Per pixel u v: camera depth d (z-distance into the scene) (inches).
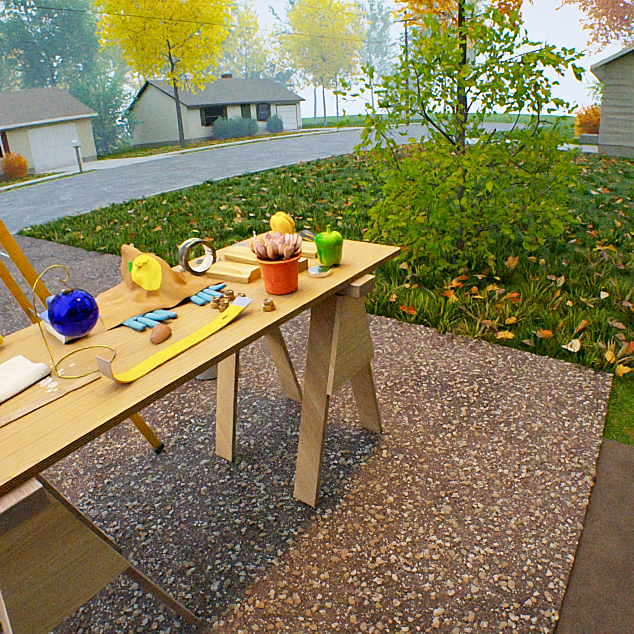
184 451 67.55
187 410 76.98
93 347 36.50
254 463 64.53
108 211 266.34
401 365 86.25
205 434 71.07
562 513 51.54
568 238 158.53
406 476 60.25
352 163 389.80
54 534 26.21
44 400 29.27
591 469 57.25
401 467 61.89
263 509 56.52
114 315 40.89
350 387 80.71
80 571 28.34
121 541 52.29
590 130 760.70
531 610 40.91
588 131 760.01
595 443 61.82
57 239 215.42
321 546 50.96
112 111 1100.63
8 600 24.05
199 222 209.65
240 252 54.69
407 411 73.29
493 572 45.60
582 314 99.03
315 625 41.91
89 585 29.16
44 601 26.23
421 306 106.12
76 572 28.07
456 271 127.13
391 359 88.50
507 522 51.41
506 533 50.07
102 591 45.79
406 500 56.41
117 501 58.44
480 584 44.49
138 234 198.73
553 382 77.16
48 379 32.08
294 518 55.03
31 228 233.90
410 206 211.38
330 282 46.39
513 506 53.61
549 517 51.19
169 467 64.42
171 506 57.55
